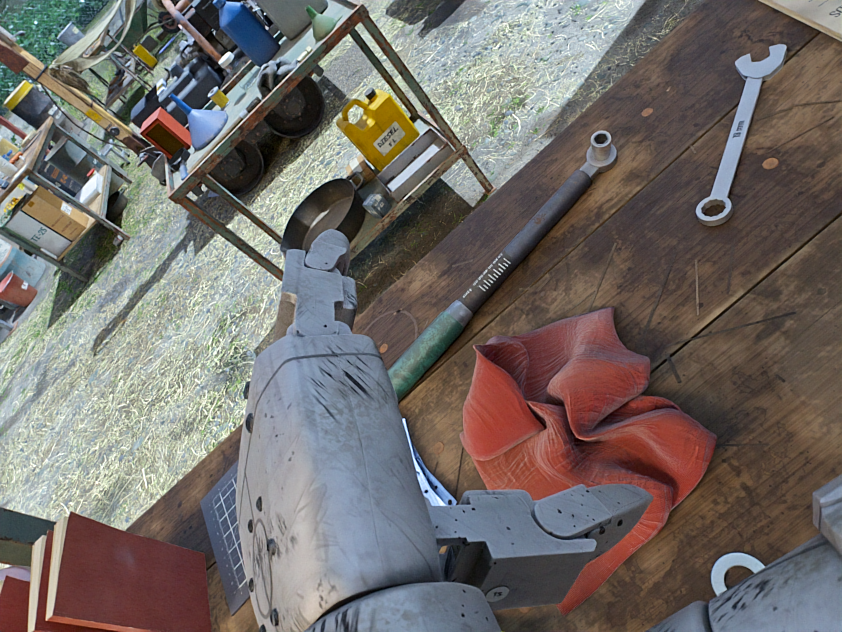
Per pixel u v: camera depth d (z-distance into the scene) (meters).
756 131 0.540
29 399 3.891
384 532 0.128
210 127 1.779
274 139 3.754
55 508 2.824
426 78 2.934
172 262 3.660
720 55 0.620
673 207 0.550
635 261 0.543
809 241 0.458
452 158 1.974
